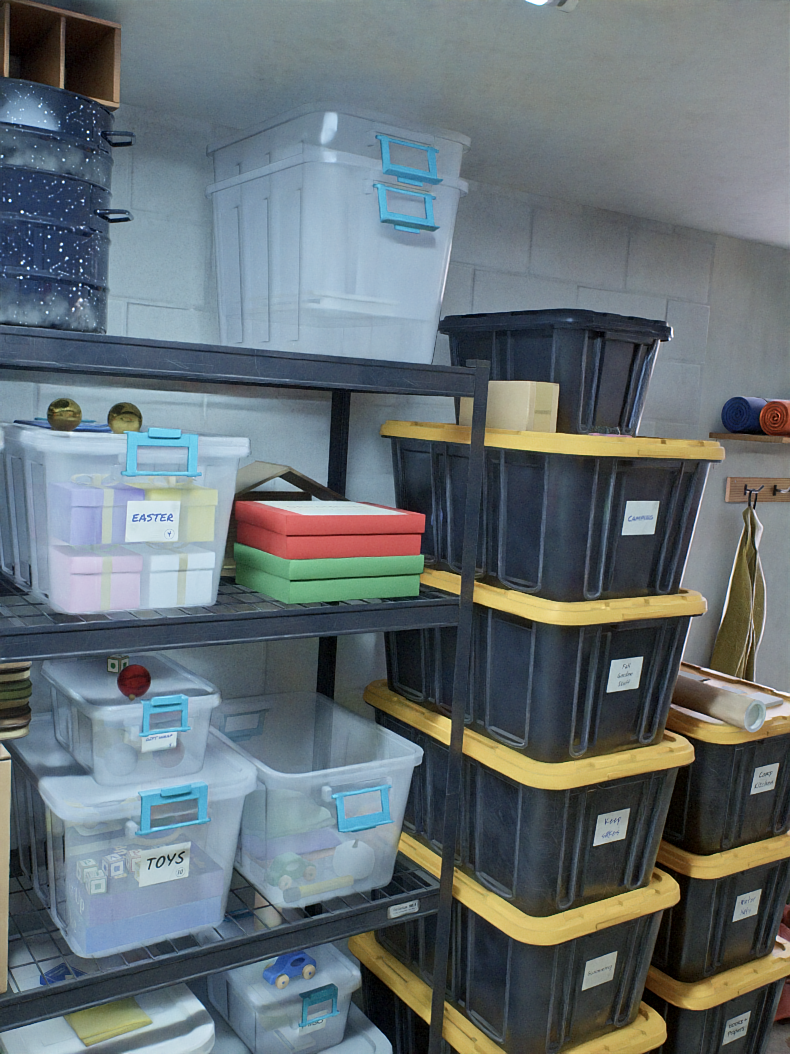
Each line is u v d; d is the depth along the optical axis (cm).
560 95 208.0
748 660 376.3
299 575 204.7
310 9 170.6
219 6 171.7
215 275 250.7
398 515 216.2
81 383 236.6
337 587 210.7
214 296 251.2
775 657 397.1
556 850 223.9
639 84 198.3
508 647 228.9
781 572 392.1
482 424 220.7
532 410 223.9
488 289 297.0
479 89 207.4
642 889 241.8
